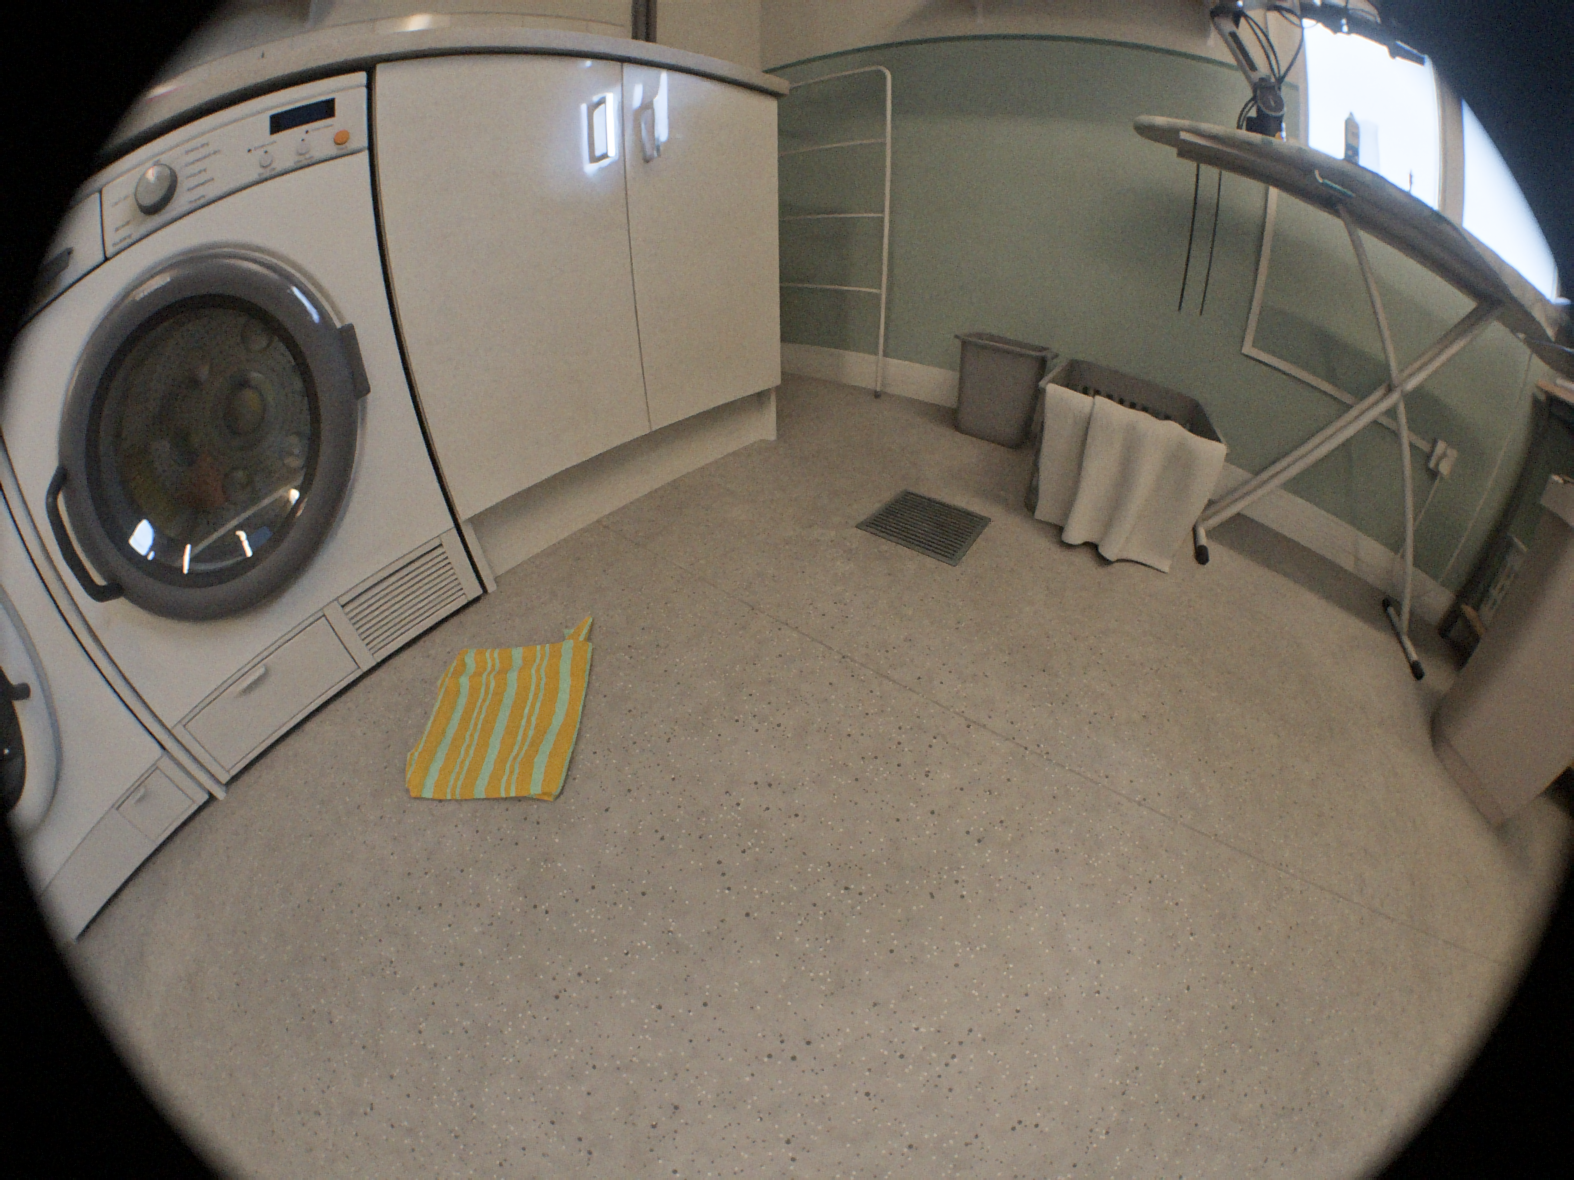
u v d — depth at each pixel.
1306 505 0.851
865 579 0.760
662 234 0.689
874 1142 0.208
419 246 0.399
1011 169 0.941
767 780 0.490
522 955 0.319
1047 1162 0.166
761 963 0.339
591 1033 0.273
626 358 0.760
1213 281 0.776
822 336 1.650
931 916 0.368
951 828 0.439
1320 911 0.257
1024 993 0.298
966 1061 0.257
